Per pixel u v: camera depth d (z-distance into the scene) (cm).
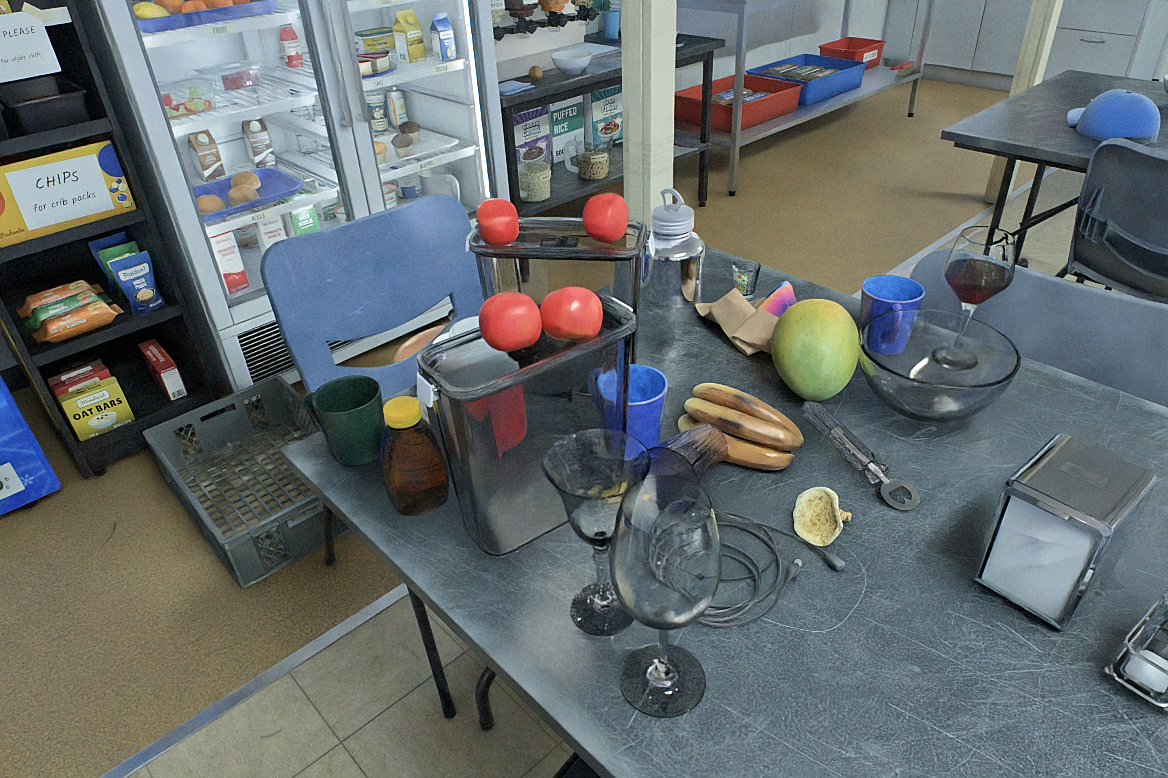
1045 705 69.6
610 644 77.5
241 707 157.8
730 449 97.5
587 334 79.4
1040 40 313.3
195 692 161.2
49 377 219.0
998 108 223.0
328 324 152.4
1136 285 187.8
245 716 156.1
